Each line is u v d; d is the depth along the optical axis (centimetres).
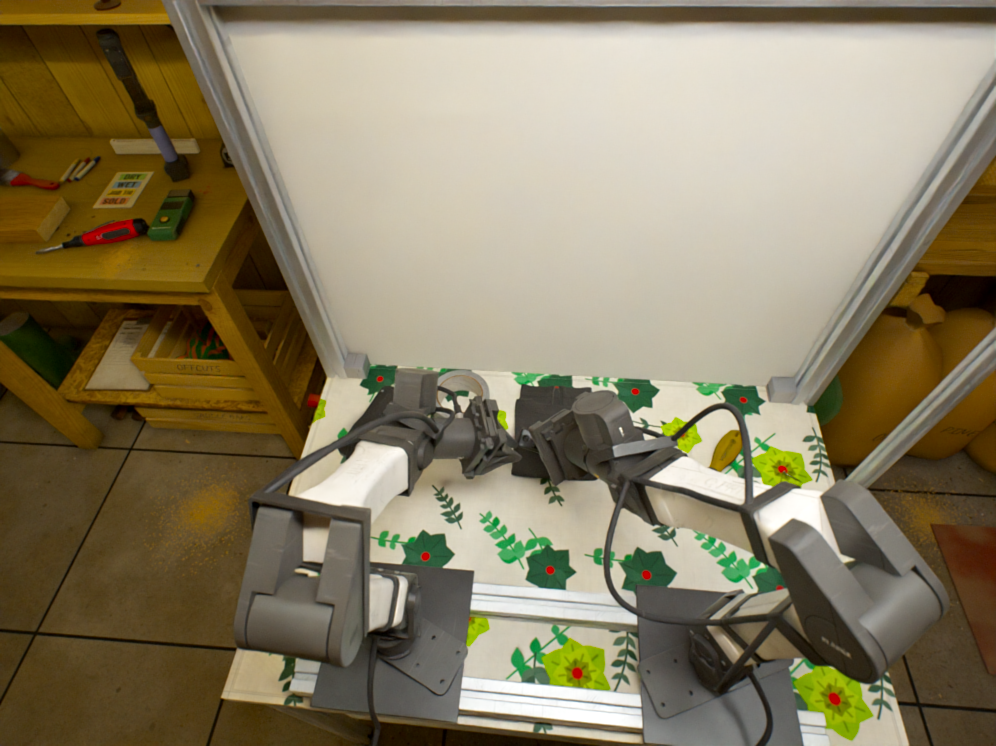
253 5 64.8
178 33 64.1
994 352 58.6
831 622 44.0
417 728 148.6
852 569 48.1
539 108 71.1
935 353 156.0
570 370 112.2
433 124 74.1
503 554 92.6
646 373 110.7
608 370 111.1
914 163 72.1
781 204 78.5
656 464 64.7
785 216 80.0
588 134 73.2
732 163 74.4
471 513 96.9
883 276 81.6
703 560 90.9
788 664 76.7
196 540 181.1
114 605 170.0
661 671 76.7
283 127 76.5
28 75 151.4
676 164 75.3
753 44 63.1
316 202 85.8
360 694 77.2
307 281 93.7
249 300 191.0
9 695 156.6
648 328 100.6
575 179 78.5
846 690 79.5
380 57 68.0
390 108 73.0
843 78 65.0
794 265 86.6
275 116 75.4
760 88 66.7
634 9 61.5
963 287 183.3
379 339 110.3
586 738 78.0
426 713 75.6
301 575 51.6
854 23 60.5
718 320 97.4
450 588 85.1
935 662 153.6
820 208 78.5
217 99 70.2
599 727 76.9
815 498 48.3
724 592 83.4
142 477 195.2
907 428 72.2
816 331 97.2
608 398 70.8
